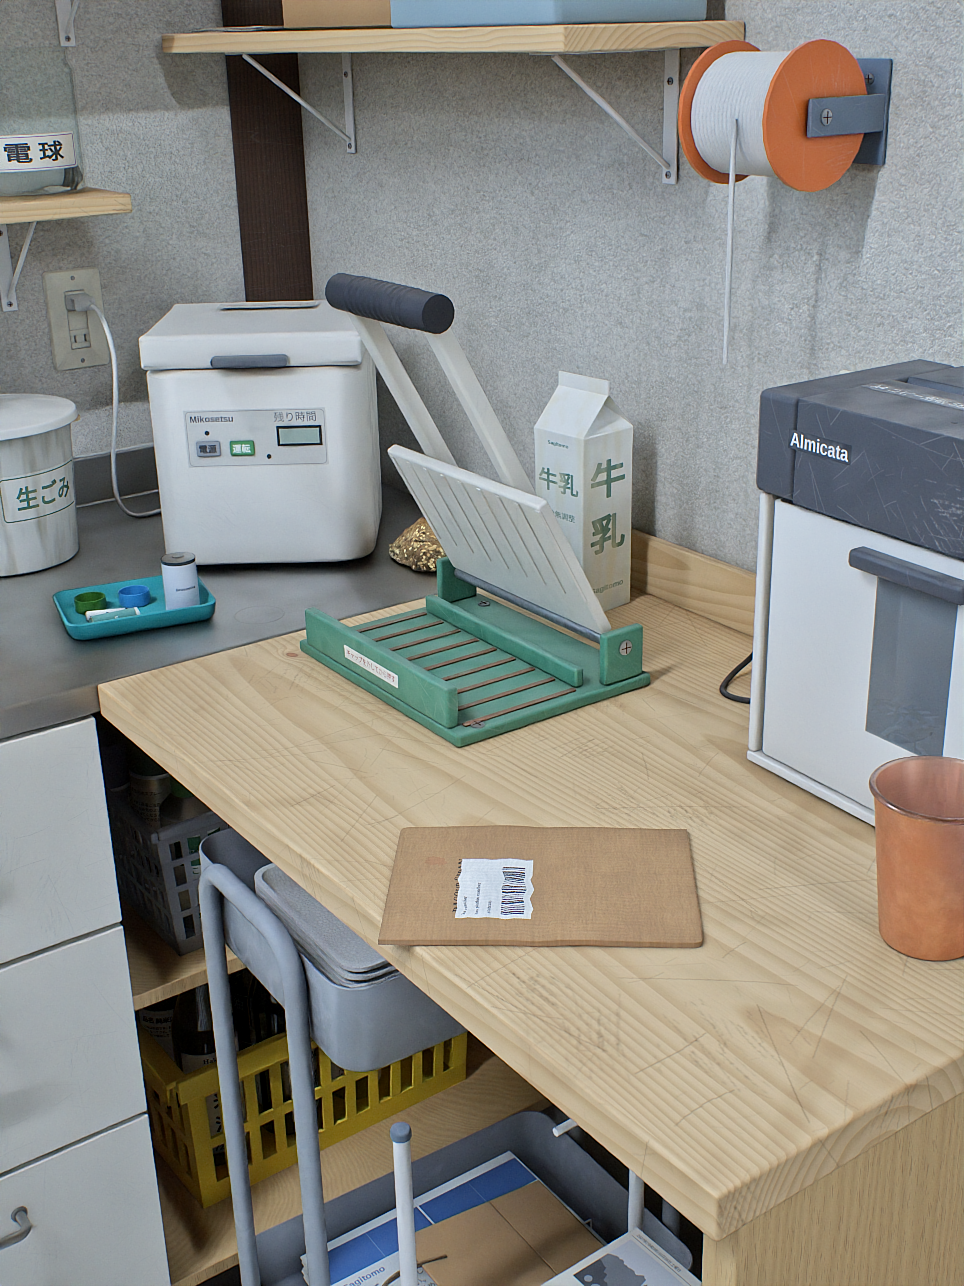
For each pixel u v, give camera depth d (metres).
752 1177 0.778
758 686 1.171
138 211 1.852
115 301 1.869
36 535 1.660
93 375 1.881
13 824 1.381
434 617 1.488
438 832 1.105
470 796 1.166
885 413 1.009
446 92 1.670
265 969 1.345
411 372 1.867
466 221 1.697
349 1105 1.883
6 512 1.633
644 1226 1.679
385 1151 1.876
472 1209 1.721
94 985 1.483
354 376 1.597
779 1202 0.799
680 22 1.254
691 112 1.209
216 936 1.402
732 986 0.929
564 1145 1.793
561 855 1.069
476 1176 1.790
